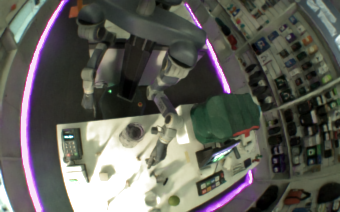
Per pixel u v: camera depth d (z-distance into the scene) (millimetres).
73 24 1594
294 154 1262
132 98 1332
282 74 1549
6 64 544
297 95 1348
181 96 1976
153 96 721
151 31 412
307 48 1044
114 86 1348
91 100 634
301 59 1135
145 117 770
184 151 795
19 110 821
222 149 626
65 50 1426
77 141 540
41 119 1046
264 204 1125
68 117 1228
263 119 1888
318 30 687
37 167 837
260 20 1662
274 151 1601
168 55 458
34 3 764
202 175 742
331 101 746
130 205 552
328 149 755
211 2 2593
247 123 588
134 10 372
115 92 1332
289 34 1153
